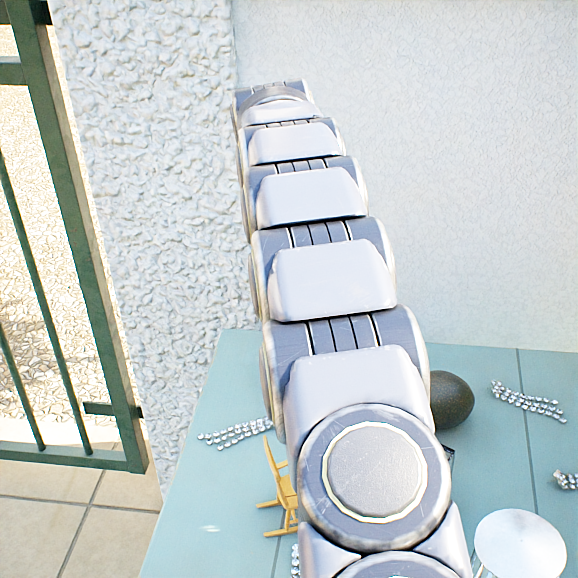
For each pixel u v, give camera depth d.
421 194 0.923
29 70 0.928
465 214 0.931
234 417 0.882
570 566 0.717
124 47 0.849
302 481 0.272
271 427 0.868
